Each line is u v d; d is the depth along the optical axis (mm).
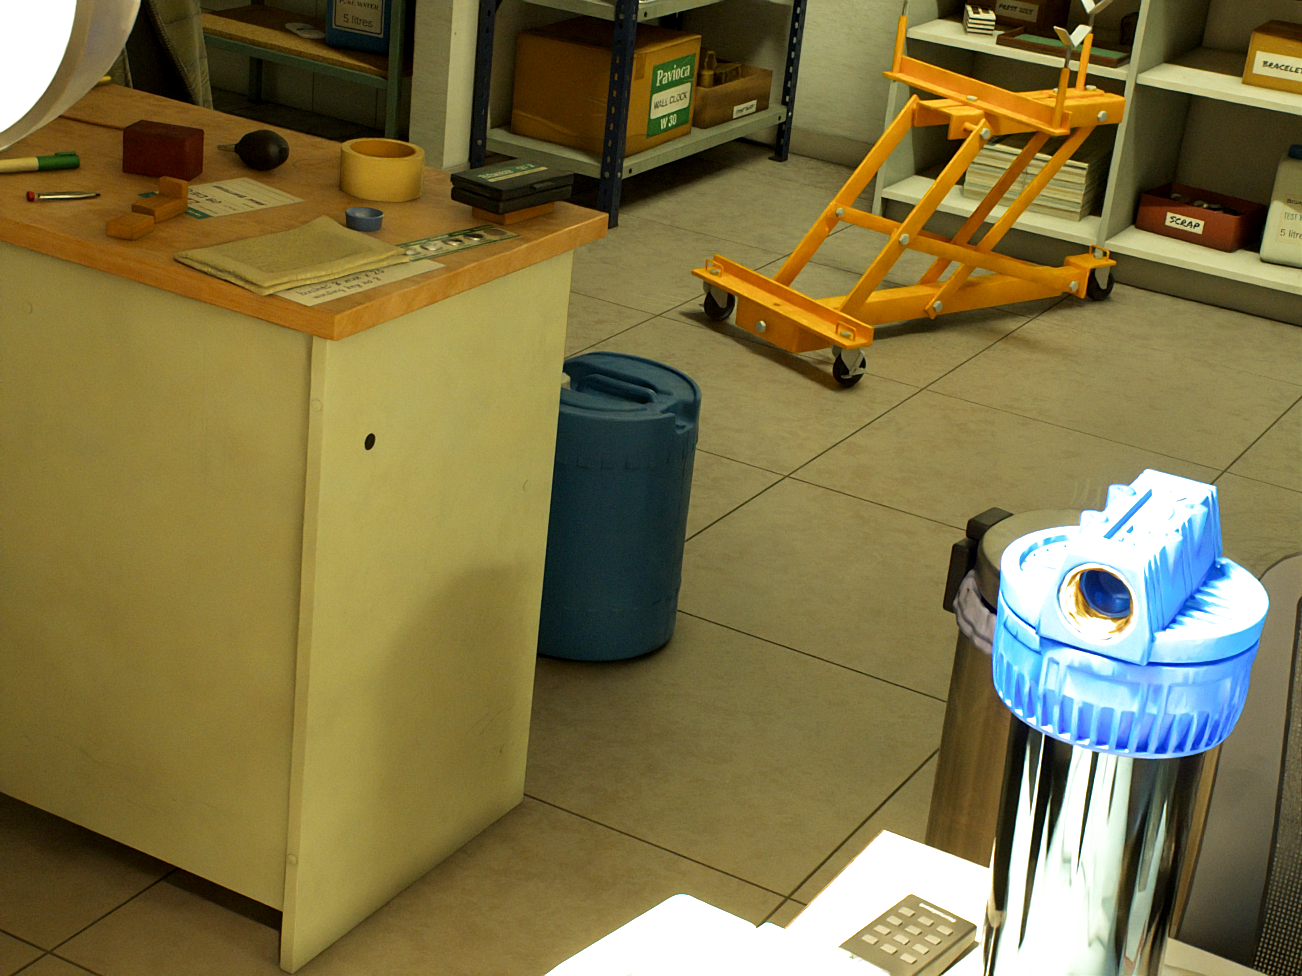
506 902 2705
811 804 2983
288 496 2365
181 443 2418
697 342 4636
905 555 3754
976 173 5482
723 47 6168
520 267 2529
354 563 2417
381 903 2668
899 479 4059
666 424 3170
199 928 2600
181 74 3391
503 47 5470
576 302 4795
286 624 2417
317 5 5916
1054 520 2191
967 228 4891
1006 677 1155
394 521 2465
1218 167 5584
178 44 3388
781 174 5933
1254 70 5126
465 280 2436
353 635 2455
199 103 3430
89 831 2761
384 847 2638
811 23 6023
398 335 2373
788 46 5982
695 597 3525
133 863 2707
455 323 2465
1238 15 5463
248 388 2351
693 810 2939
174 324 2376
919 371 4609
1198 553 1156
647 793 2967
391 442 2417
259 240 2408
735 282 4697
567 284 2657
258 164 2669
